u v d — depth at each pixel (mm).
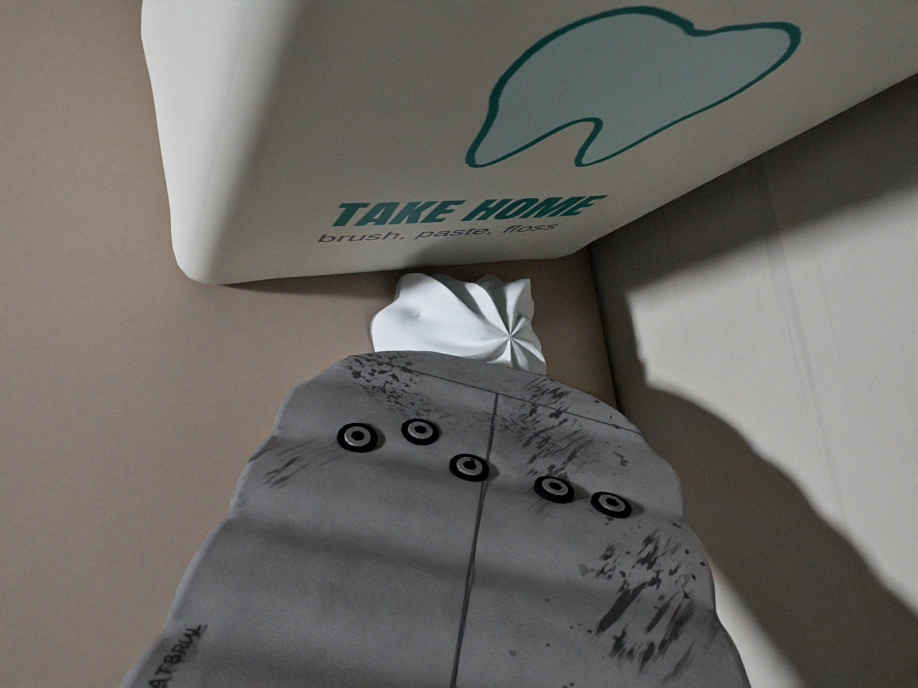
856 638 177
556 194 176
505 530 125
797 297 183
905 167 156
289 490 123
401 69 100
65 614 171
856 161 166
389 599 106
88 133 193
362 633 101
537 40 99
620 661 105
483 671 100
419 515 124
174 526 185
